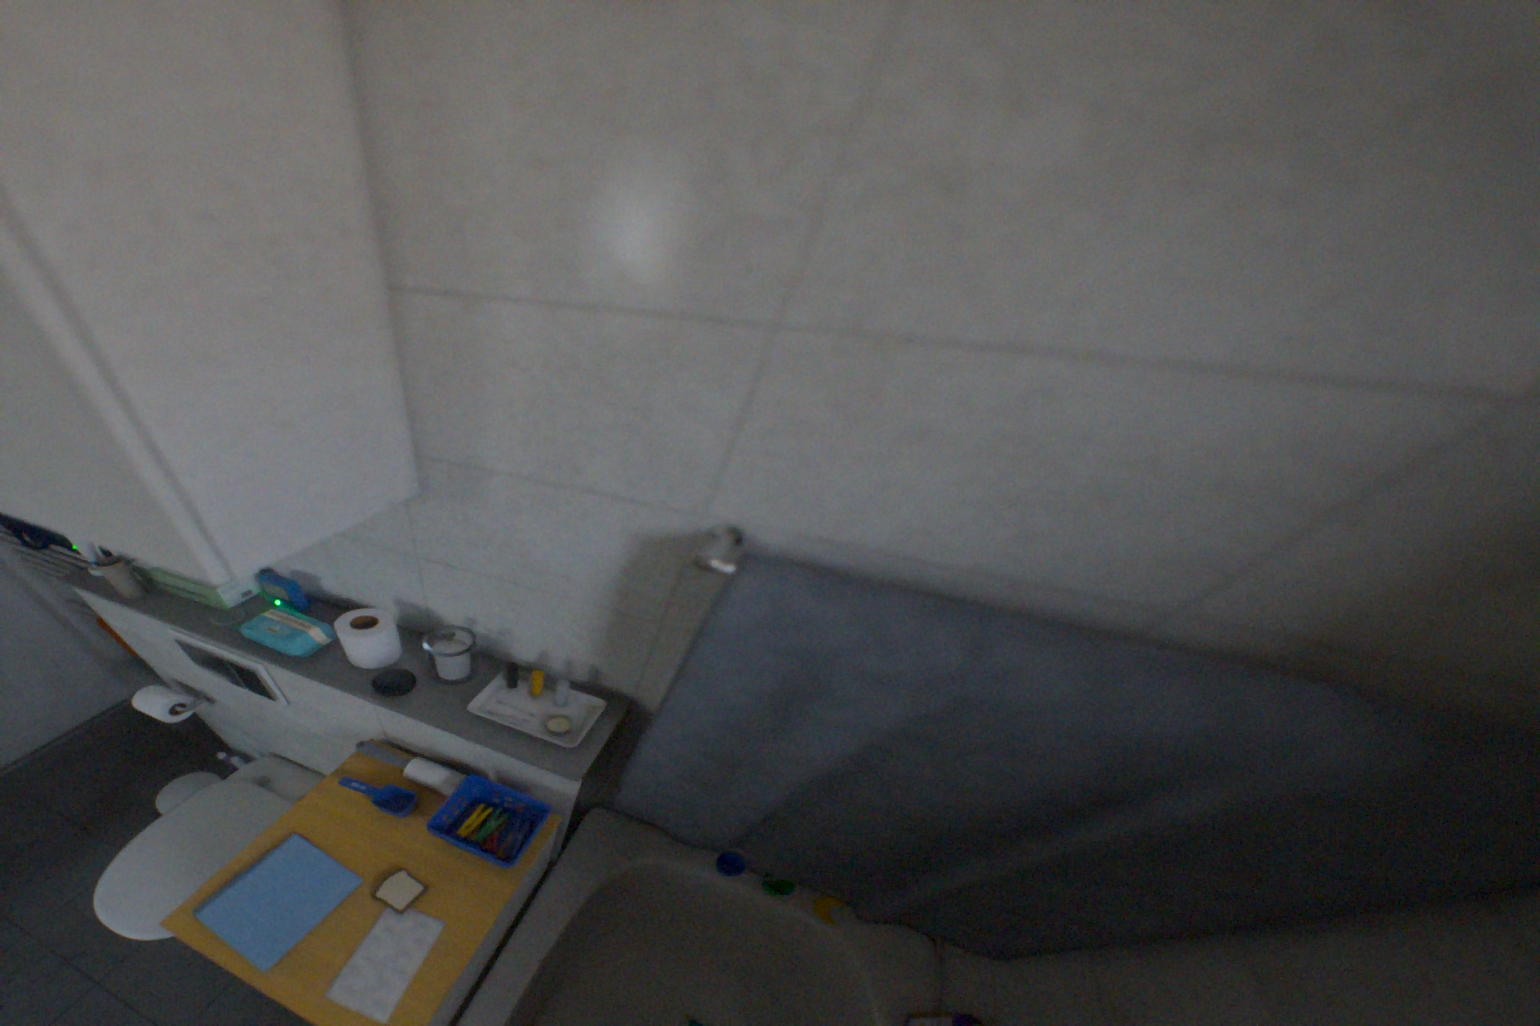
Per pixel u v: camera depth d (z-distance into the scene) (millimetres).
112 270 325
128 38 286
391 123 403
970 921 752
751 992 1238
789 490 487
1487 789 347
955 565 476
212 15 310
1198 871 505
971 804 554
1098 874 572
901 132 303
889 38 282
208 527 460
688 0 299
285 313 429
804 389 421
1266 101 250
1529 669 365
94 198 303
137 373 361
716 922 1218
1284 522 361
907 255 340
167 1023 1294
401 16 355
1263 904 492
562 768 744
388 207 448
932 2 268
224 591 976
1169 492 374
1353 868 426
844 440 437
